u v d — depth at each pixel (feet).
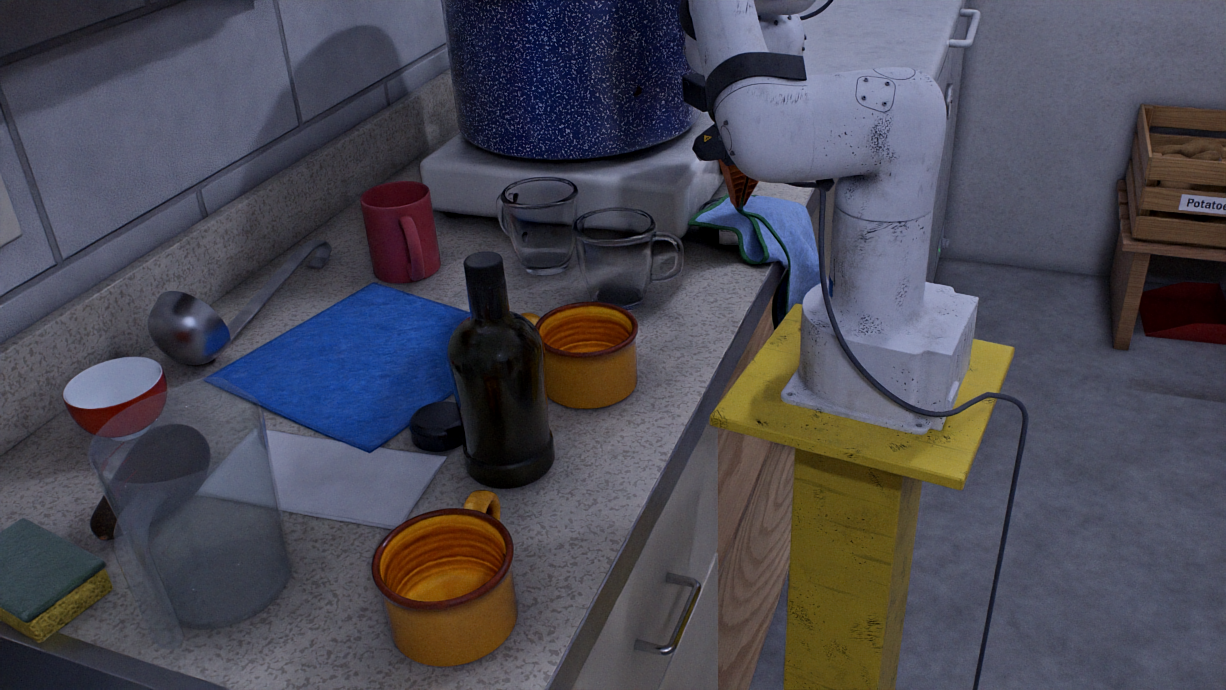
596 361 3.137
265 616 2.542
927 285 3.043
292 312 3.876
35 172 3.230
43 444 3.220
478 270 2.631
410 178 4.964
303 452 3.104
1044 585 6.440
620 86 4.044
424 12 5.198
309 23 4.377
